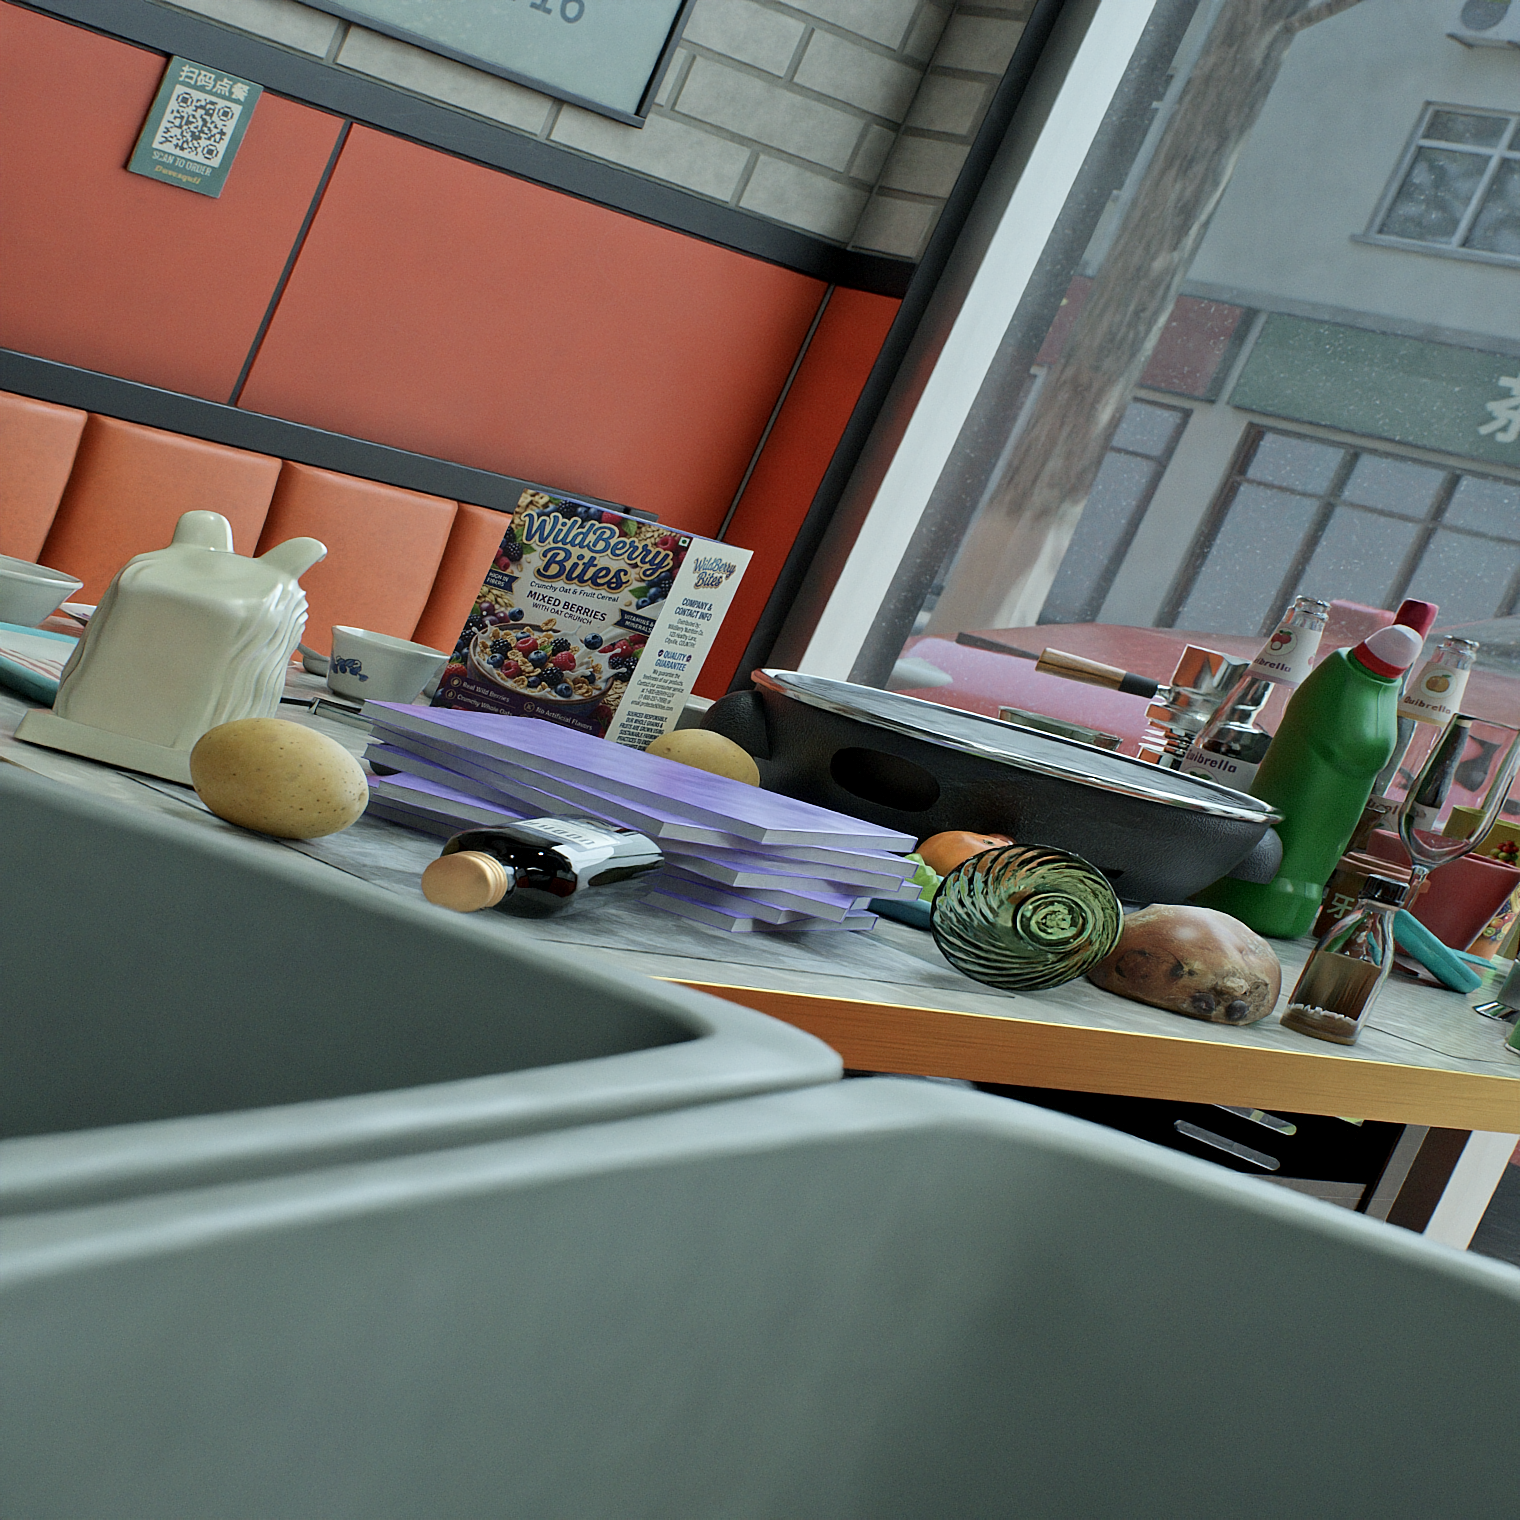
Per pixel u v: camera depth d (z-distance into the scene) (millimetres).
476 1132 548
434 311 3116
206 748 1516
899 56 3365
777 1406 644
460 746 1677
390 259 3064
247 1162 486
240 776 1505
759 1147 588
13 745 1605
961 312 3341
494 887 1436
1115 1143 678
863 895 1706
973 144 3327
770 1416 643
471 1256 508
